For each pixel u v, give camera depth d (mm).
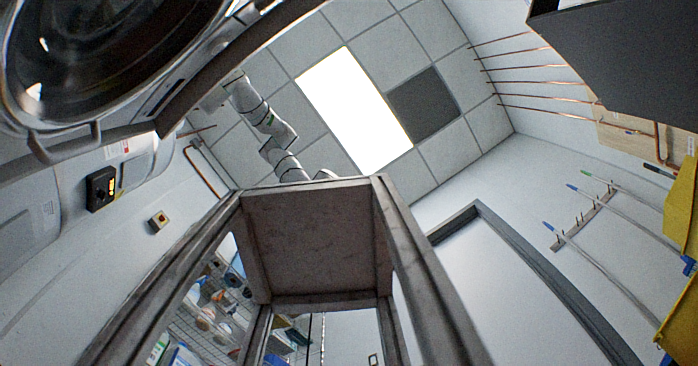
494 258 1639
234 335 1487
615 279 725
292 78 2375
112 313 846
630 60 313
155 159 1131
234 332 1505
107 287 901
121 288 977
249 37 608
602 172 1274
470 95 2431
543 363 830
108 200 788
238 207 526
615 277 771
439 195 2604
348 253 611
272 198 524
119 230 1155
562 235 1176
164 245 1430
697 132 211
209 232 382
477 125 2532
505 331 1144
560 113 1520
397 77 2384
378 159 2638
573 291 922
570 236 1180
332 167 2668
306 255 612
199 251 343
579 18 351
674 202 400
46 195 462
